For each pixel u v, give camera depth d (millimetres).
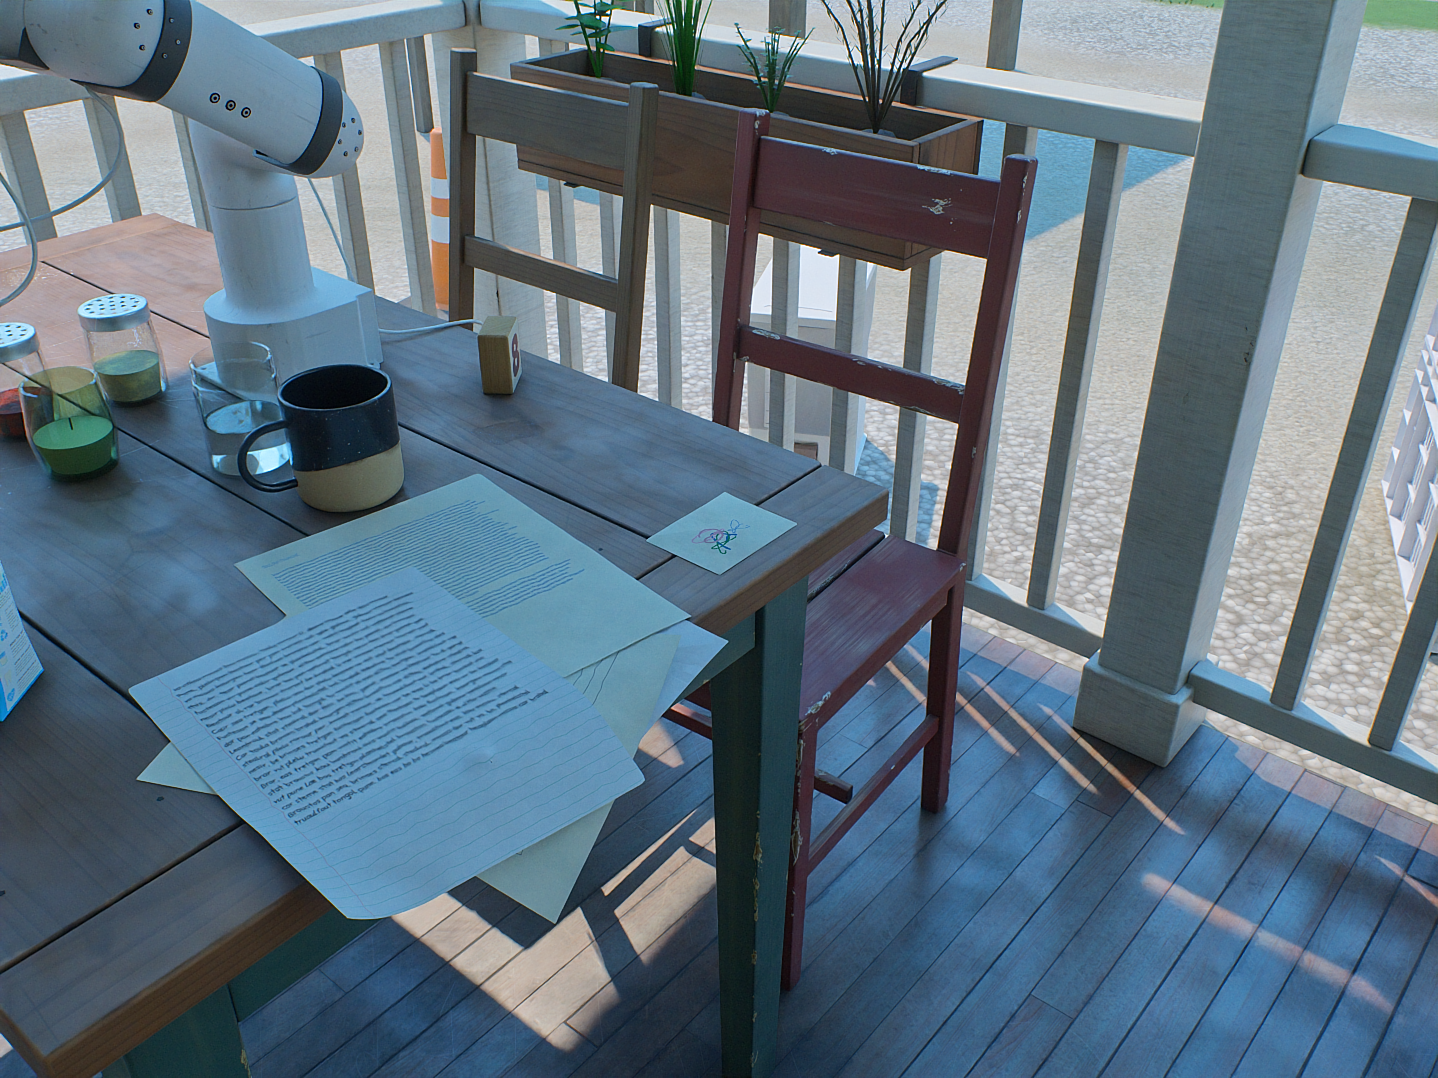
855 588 1494
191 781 779
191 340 1347
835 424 2118
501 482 1092
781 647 1128
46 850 732
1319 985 1571
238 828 746
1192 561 1748
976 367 1471
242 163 1134
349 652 885
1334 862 1743
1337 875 1723
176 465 1116
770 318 2261
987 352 1458
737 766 1199
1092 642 1959
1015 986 1570
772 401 2188
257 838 739
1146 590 1813
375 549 1000
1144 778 1883
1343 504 1627
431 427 1177
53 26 902
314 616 921
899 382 1543
